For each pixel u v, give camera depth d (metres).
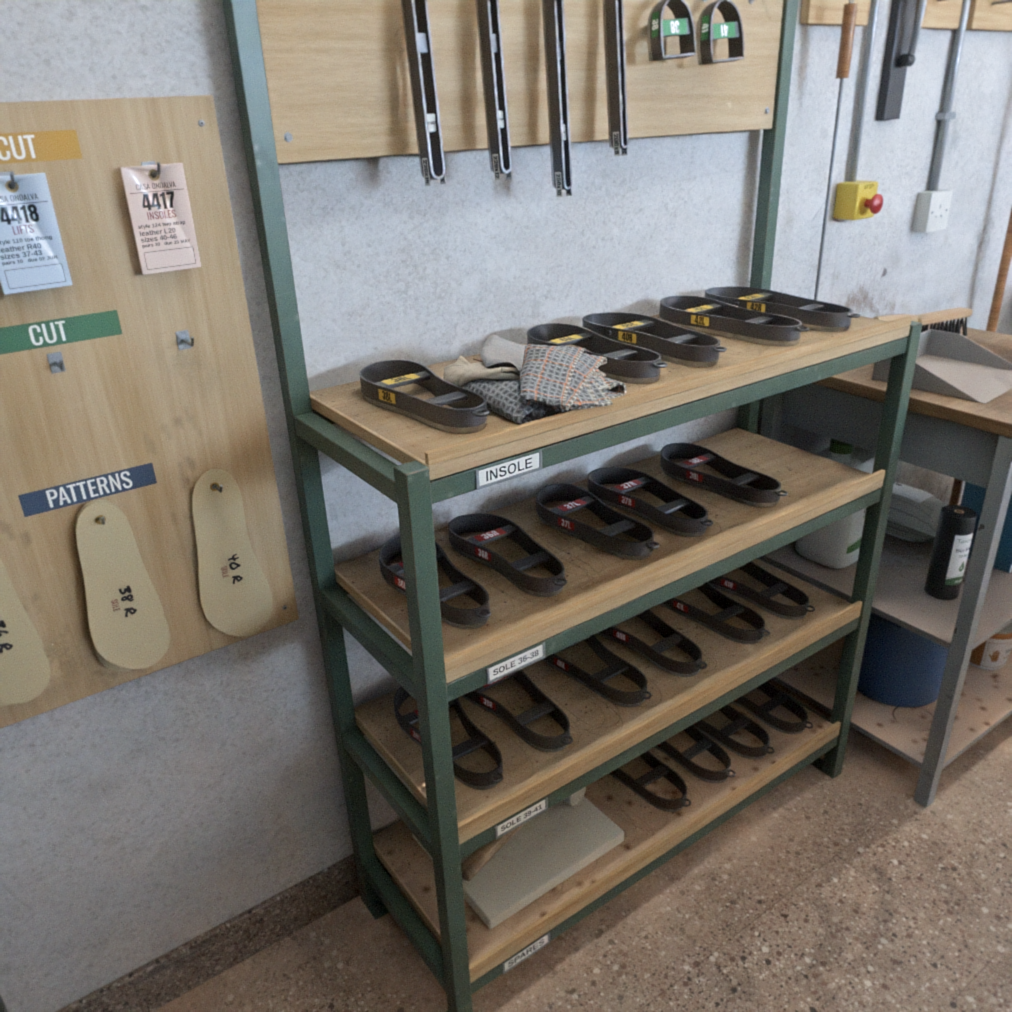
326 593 1.279
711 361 1.236
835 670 2.037
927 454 1.578
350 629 1.220
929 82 1.818
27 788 1.175
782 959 1.472
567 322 1.457
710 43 1.317
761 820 1.755
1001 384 1.586
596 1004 1.410
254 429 1.177
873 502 1.551
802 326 1.316
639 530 1.348
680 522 1.353
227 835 1.404
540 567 1.289
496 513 1.461
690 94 1.391
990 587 1.790
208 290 1.078
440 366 1.287
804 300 1.486
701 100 1.409
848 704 1.769
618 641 1.581
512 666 1.129
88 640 1.140
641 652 1.542
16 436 1.005
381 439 1.021
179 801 1.327
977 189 2.072
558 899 1.435
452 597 1.179
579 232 1.407
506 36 1.167
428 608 1.003
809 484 1.526
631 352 1.228
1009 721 2.000
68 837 1.236
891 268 1.970
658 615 1.665
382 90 1.092
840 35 1.522
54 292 0.977
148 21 0.952
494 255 1.326
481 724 1.392
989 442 1.477
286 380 1.145
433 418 1.037
